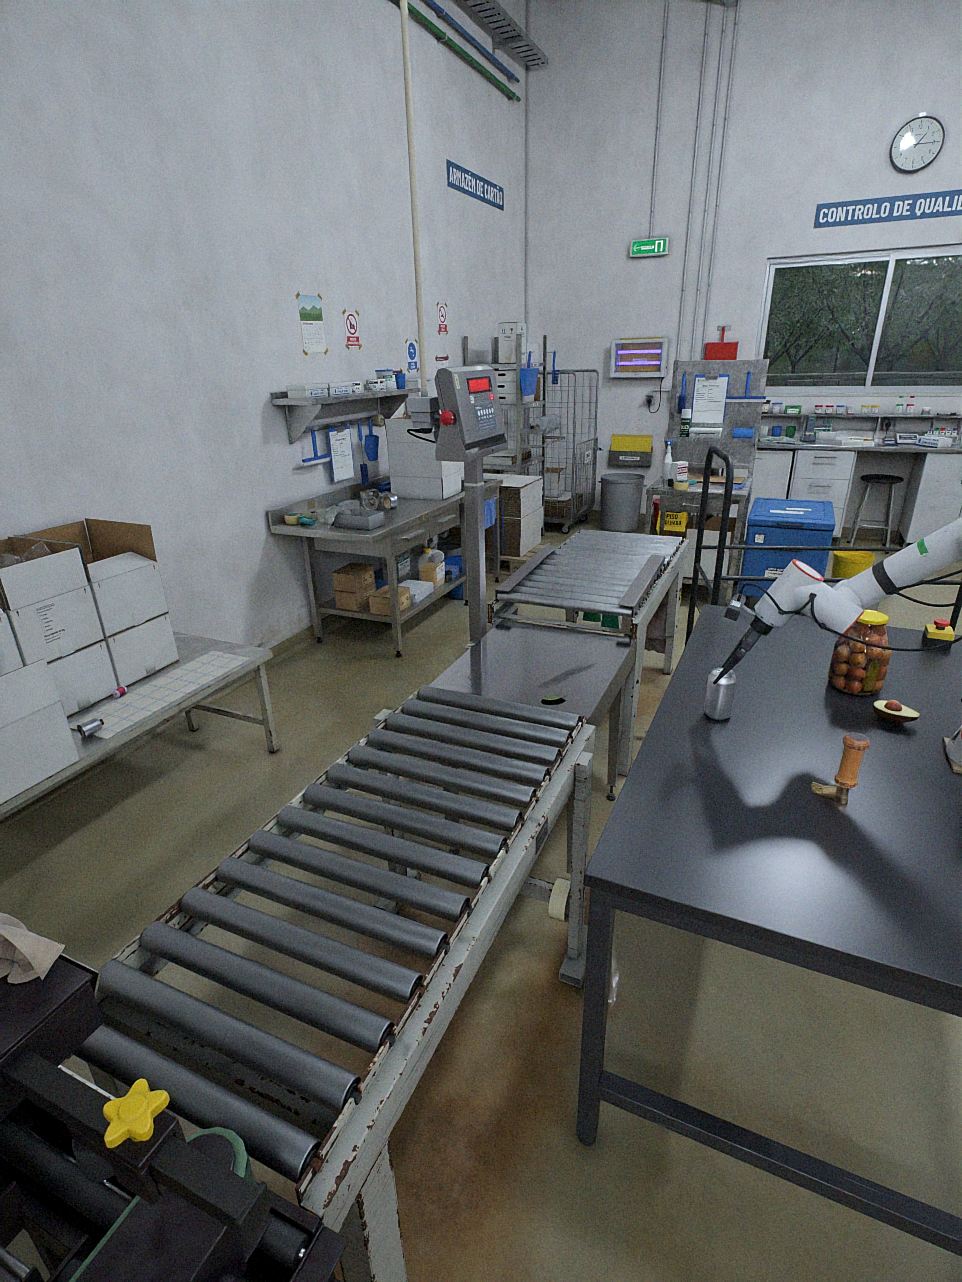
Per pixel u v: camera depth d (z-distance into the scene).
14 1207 0.810
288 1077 0.927
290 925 1.164
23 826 2.604
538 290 6.500
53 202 2.462
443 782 1.578
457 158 5.024
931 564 1.387
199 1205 0.540
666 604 3.566
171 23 2.781
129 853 2.445
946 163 4.971
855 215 5.297
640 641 2.599
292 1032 1.777
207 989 1.906
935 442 5.163
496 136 5.538
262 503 3.678
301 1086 0.918
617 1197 1.412
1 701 1.871
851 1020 1.768
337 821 1.420
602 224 6.060
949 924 1.067
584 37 5.598
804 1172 1.253
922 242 5.193
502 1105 1.591
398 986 1.052
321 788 1.530
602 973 1.280
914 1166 1.451
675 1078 1.639
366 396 3.961
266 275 3.461
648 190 5.815
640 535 3.566
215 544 3.413
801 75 5.122
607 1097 1.410
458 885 2.255
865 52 4.929
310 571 4.010
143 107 2.723
